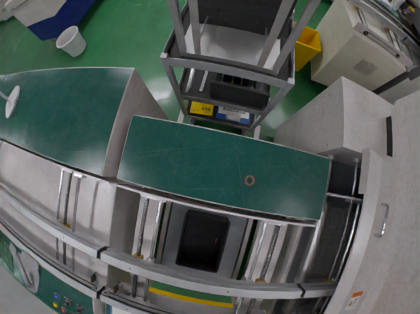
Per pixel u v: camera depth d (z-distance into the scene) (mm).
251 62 581
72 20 1317
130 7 1597
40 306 1159
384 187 408
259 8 466
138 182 517
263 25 542
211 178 516
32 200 602
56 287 452
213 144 526
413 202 319
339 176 694
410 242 284
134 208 814
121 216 678
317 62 1242
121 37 1543
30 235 584
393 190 405
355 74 1044
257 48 588
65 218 557
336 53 942
